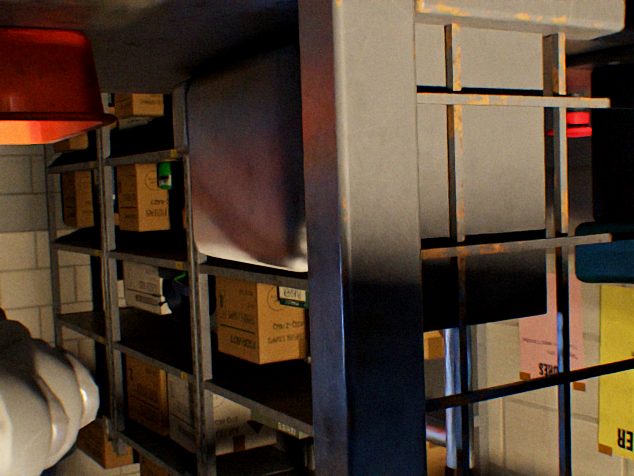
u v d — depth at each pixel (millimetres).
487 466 2415
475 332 2381
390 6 256
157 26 469
